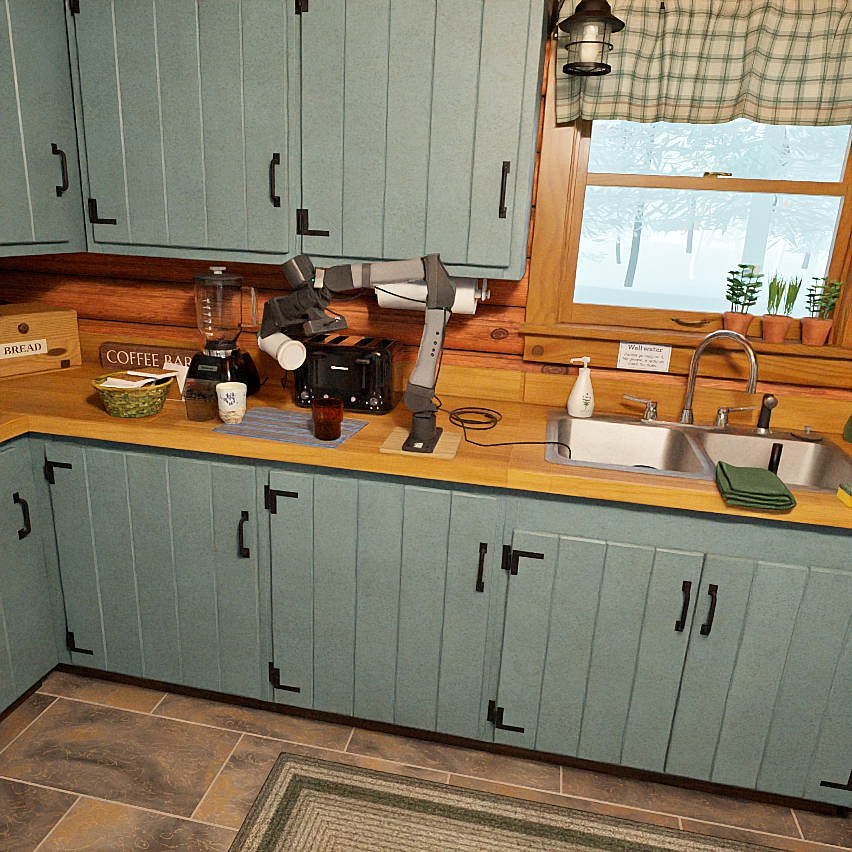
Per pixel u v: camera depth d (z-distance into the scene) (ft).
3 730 6.324
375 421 6.178
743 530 5.062
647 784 6.086
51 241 6.044
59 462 6.017
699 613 5.243
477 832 5.500
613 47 5.362
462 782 6.010
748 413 6.645
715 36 5.689
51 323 7.170
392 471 5.325
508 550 5.479
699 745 5.570
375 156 5.670
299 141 5.825
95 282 7.755
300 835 5.394
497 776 6.094
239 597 6.054
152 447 5.869
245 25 5.577
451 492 5.399
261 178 5.910
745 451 6.285
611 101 5.871
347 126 5.646
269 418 6.055
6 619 5.953
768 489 4.723
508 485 5.169
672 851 5.411
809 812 5.869
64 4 5.975
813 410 6.519
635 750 5.702
